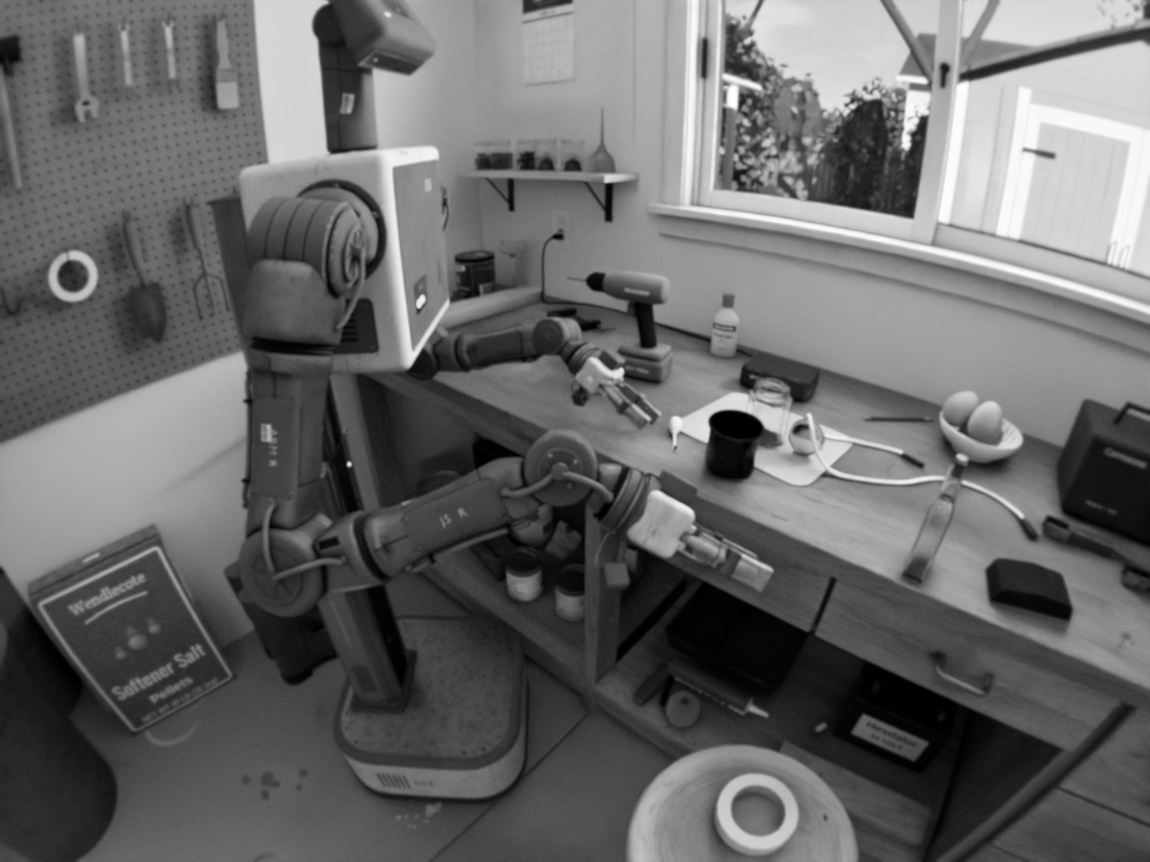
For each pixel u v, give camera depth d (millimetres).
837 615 731
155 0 825
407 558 516
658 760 1266
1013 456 874
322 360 503
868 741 1075
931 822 904
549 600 1571
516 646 1301
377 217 565
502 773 1077
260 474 496
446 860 1024
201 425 1301
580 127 1421
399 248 604
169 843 938
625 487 506
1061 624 525
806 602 762
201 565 1398
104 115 853
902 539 693
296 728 1298
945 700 1015
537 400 1073
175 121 982
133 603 1122
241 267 657
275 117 1182
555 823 1118
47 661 1132
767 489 808
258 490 497
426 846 1050
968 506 750
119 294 1020
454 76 1532
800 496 791
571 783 1213
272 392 487
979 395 1008
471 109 1627
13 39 597
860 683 1090
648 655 1391
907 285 1036
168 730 1221
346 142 617
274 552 491
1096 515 669
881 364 1139
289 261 457
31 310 866
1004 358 946
